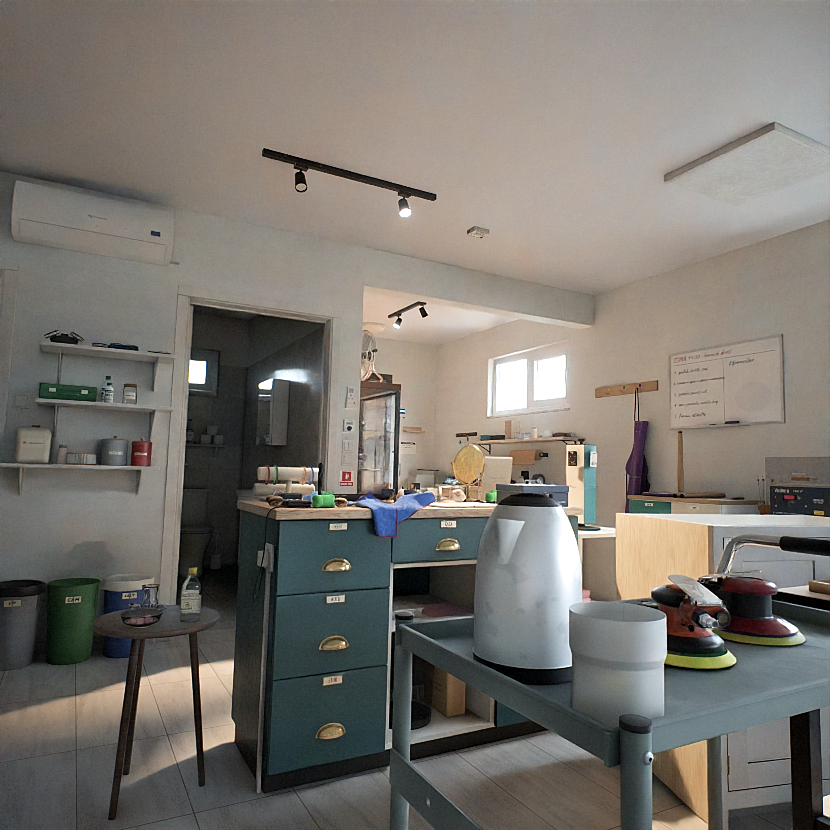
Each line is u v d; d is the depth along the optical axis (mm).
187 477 6403
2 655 3092
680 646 788
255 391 6387
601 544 3082
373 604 2149
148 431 3721
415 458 7693
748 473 4164
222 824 1820
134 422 3692
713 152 3053
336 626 2080
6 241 3446
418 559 2244
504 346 6670
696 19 2181
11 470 3384
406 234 4235
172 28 2293
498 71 2491
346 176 3353
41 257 3521
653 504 4272
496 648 716
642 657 575
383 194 3629
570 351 5762
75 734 2396
